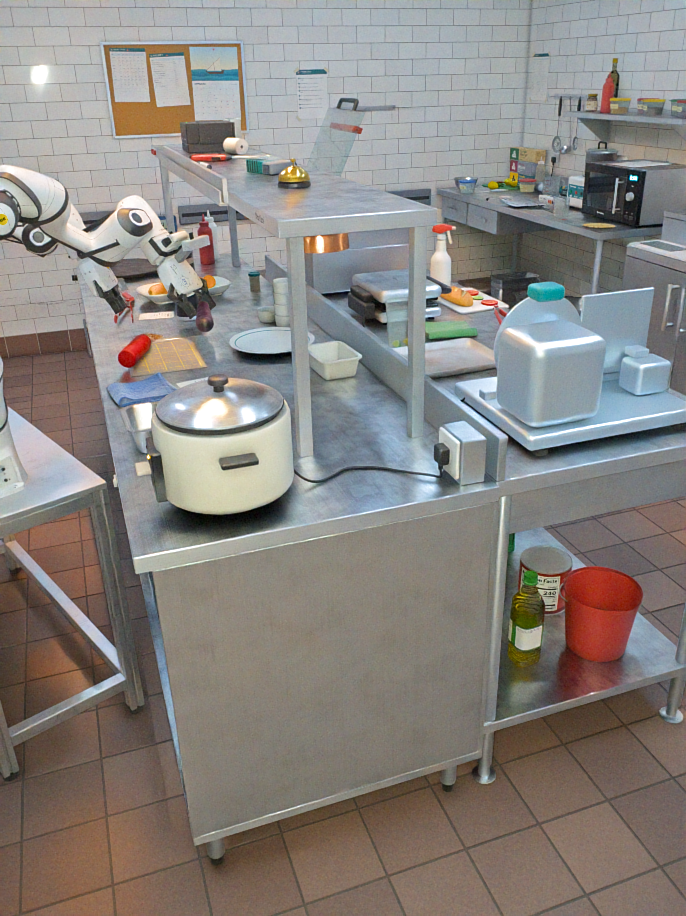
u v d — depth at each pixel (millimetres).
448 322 2665
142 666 2507
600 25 4900
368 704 1763
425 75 5485
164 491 1532
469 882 1819
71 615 2523
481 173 5909
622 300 1914
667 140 4525
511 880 1821
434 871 1846
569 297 5169
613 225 4277
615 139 4939
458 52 5495
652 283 3813
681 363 3715
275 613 1577
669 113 4477
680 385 3745
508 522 1752
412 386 1806
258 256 5594
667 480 1935
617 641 2149
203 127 2890
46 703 2366
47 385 4822
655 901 1769
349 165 5554
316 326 2701
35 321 5266
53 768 2143
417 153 5683
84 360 5236
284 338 2565
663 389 1951
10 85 4691
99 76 4826
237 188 1985
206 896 1803
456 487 1639
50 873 1860
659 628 2627
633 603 2208
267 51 5086
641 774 2087
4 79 4669
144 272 3474
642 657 2201
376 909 1765
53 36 4666
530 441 1741
